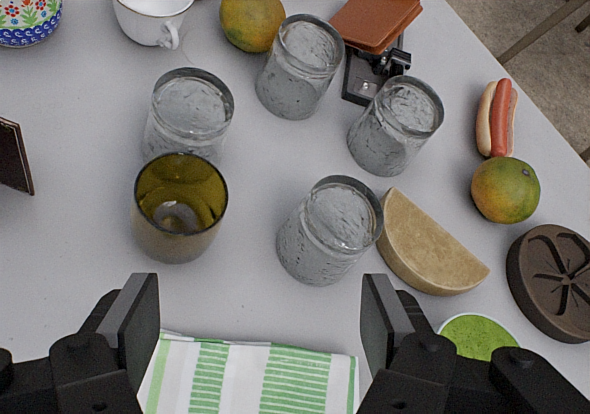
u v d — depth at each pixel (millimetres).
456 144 676
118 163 520
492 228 630
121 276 471
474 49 777
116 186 508
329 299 523
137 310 136
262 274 513
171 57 599
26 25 507
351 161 611
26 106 517
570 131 1951
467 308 568
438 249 555
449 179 645
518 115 739
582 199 701
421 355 115
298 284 520
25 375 114
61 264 460
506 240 628
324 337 503
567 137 1930
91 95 545
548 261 611
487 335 480
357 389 467
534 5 2265
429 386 96
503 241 626
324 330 507
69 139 516
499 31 2100
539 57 2103
